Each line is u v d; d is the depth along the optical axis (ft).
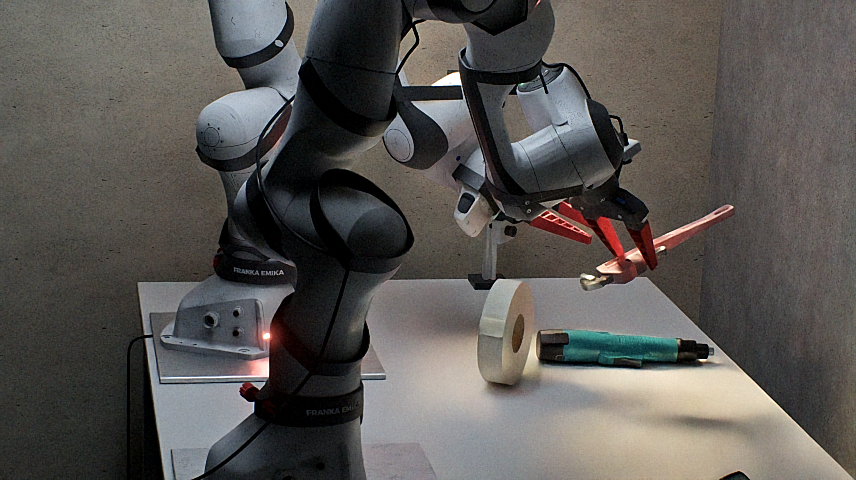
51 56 11.007
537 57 8.303
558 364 9.976
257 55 9.604
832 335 10.008
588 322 10.693
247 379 9.523
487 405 9.341
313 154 7.785
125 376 11.526
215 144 9.436
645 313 10.896
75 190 11.212
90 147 11.167
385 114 7.771
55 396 11.482
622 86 11.623
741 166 11.300
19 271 11.268
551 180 8.684
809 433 10.319
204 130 9.461
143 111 11.170
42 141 11.112
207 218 11.383
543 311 10.860
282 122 9.578
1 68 10.975
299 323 7.778
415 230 11.617
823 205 10.112
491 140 8.554
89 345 11.444
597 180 8.775
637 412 9.325
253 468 7.798
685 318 10.833
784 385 10.665
